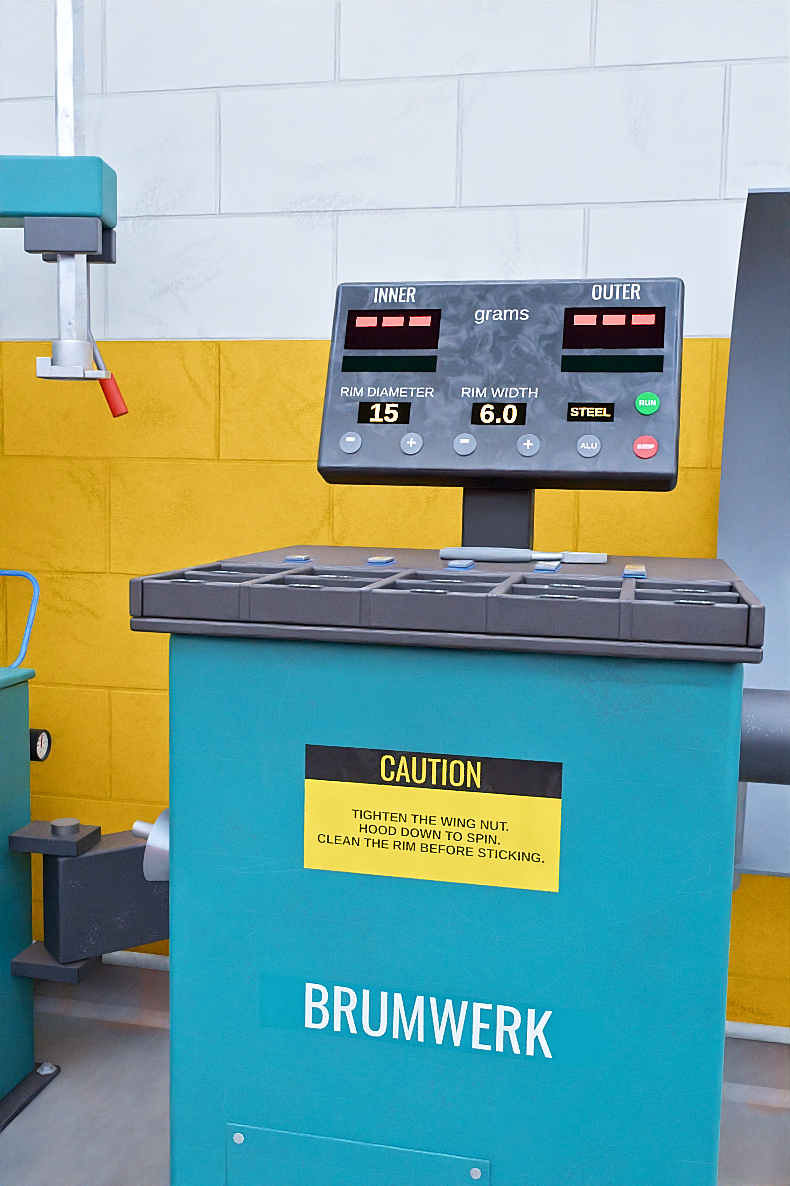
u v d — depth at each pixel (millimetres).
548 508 1816
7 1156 1645
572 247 1768
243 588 953
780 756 1074
